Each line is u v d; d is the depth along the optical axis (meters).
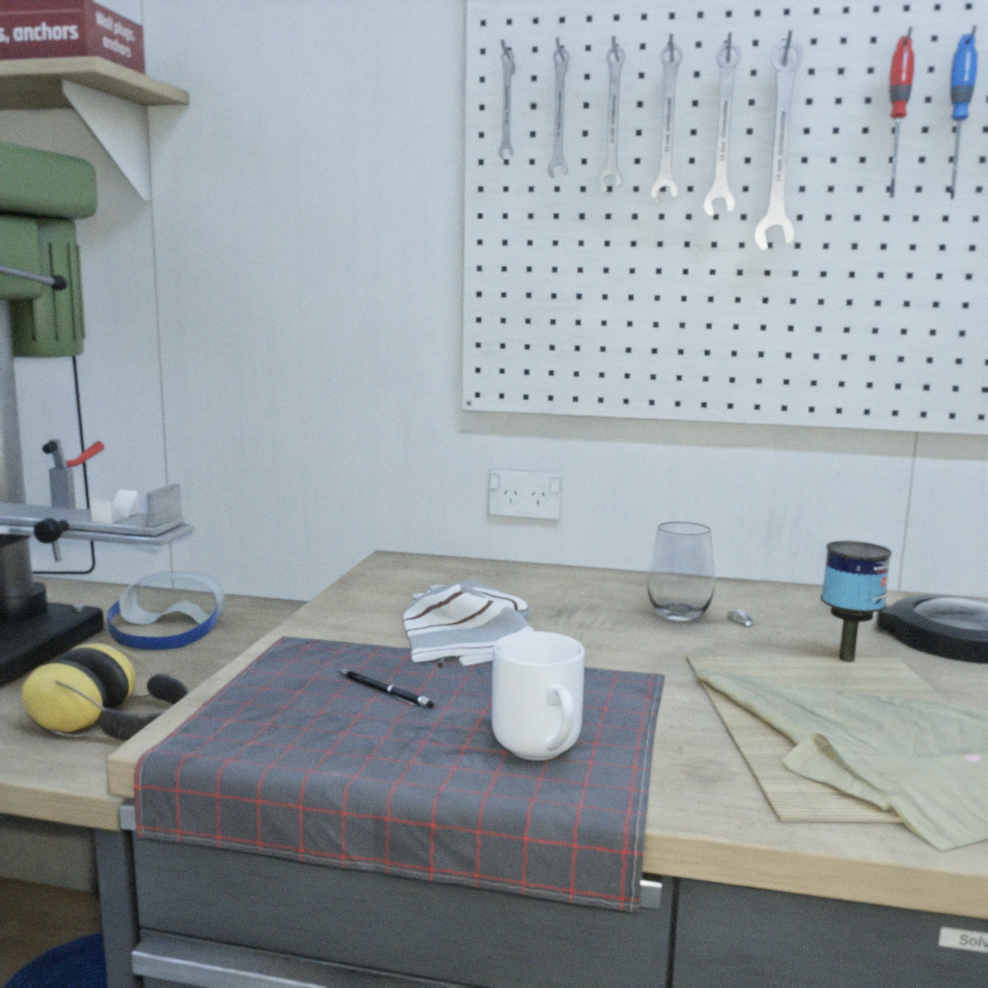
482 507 1.540
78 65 1.273
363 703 0.999
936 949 0.774
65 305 1.409
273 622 1.527
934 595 1.298
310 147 1.478
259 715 0.966
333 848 0.830
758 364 1.380
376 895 0.879
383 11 1.412
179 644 1.406
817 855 0.748
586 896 0.787
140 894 0.938
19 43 1.329
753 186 1.331
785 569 1.457
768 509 1.444
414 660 1.107
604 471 1.485
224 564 1.663
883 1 1.250
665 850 0.775
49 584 1.695
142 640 1.400
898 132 1.233
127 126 1.472
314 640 1.174
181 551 1.676
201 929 0.931
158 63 1.502
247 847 0.851
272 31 1.453
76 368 1.534
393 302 1.501
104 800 0.998
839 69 1.277
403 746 0.906
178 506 1.203
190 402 1.612
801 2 1.271
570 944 0.846
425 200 1.457
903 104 1.222
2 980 1.593
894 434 1.382
